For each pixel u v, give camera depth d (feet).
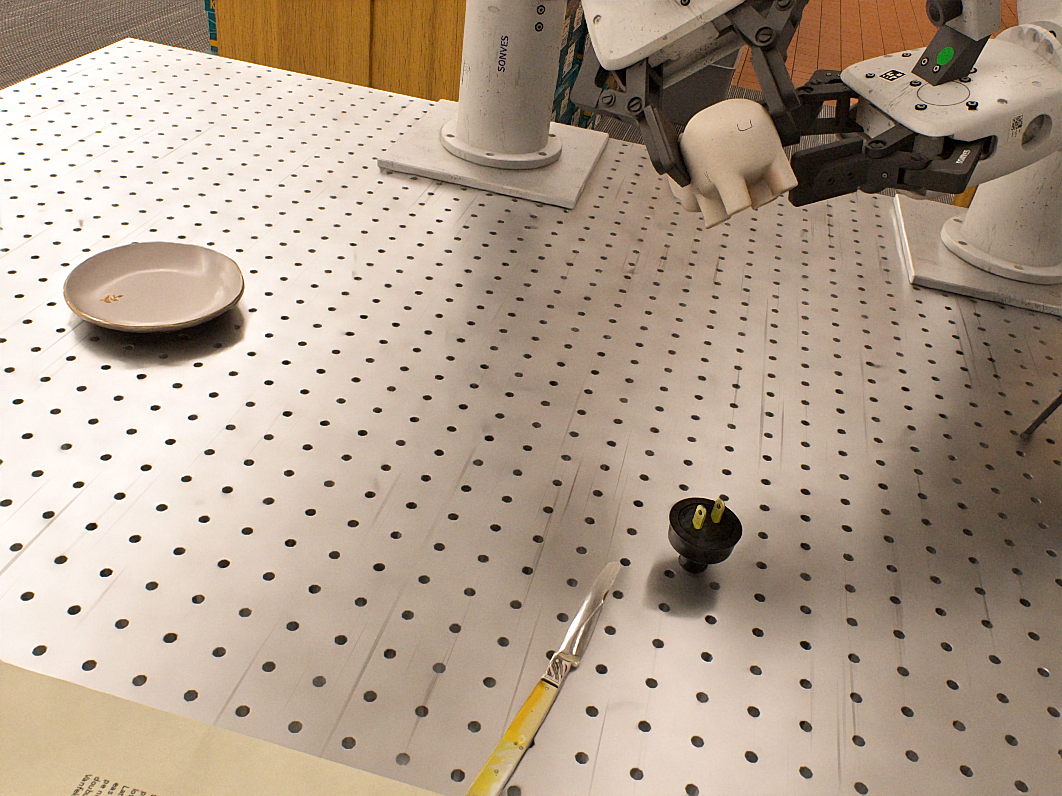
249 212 2.617
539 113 2.999
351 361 2.099
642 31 1.701
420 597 1.573
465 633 1.524
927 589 1.740
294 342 2.132
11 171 2.637
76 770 1.255
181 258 2.306
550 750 1.371
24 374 1.919
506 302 2.394
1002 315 2.682
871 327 2.528
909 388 2.301
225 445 1.820
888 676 1.562
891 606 1.693
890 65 1.826
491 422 1.983
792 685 1.522
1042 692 1.575
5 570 1.511
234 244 2.460
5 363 1.940
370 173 2.929
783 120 1.603
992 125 1.667
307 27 6.968
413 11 6.732
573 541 1.726
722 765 1.386
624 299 2.483
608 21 1.735
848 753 1.430
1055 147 1.762
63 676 1.369
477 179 2.917
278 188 2.762
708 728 1.435
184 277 2.261
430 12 6.704
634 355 2.266
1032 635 1.690
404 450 1.875
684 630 1.587
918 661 1.596
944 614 1.703
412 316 2.284
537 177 2.988
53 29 11.303
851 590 1.730
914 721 1.494
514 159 3.000
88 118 3.006
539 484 1.842
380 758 1.327
